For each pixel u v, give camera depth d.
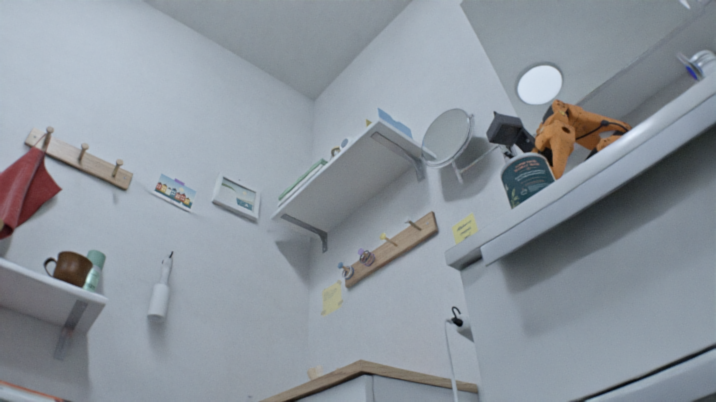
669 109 0.349
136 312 1.144
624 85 0.829
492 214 1.100
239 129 1.875
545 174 0.515
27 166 1.052
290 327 1.484
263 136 1.960
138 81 1.616
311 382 0.818
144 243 1.281
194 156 1.617
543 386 0.356
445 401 0.823
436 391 0.823
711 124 0.295
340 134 1.982
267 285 1.521
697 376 0.237
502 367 0.398
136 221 1.302
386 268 1.342
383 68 1.928
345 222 1.638
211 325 1.286
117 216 1.263
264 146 1.927
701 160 0.321
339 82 2.254
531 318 0.398
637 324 0.315
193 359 1.183
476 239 0.478
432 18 1.773
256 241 1.600
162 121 1.597
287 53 2.183
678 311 0.292
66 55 1.427
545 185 0.502
